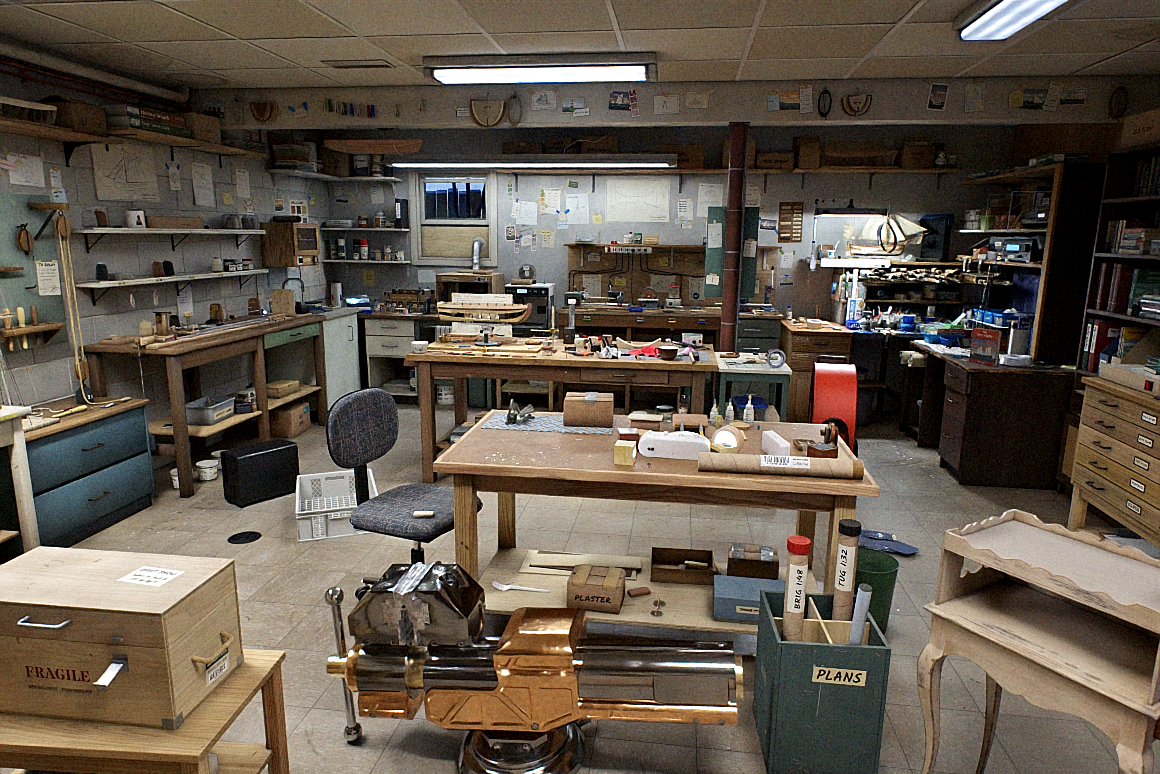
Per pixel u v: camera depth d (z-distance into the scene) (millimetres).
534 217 6529
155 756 1555
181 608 1630
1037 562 1664
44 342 3756
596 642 2007
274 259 5709
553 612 2054
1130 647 1627
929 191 6047
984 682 2506
